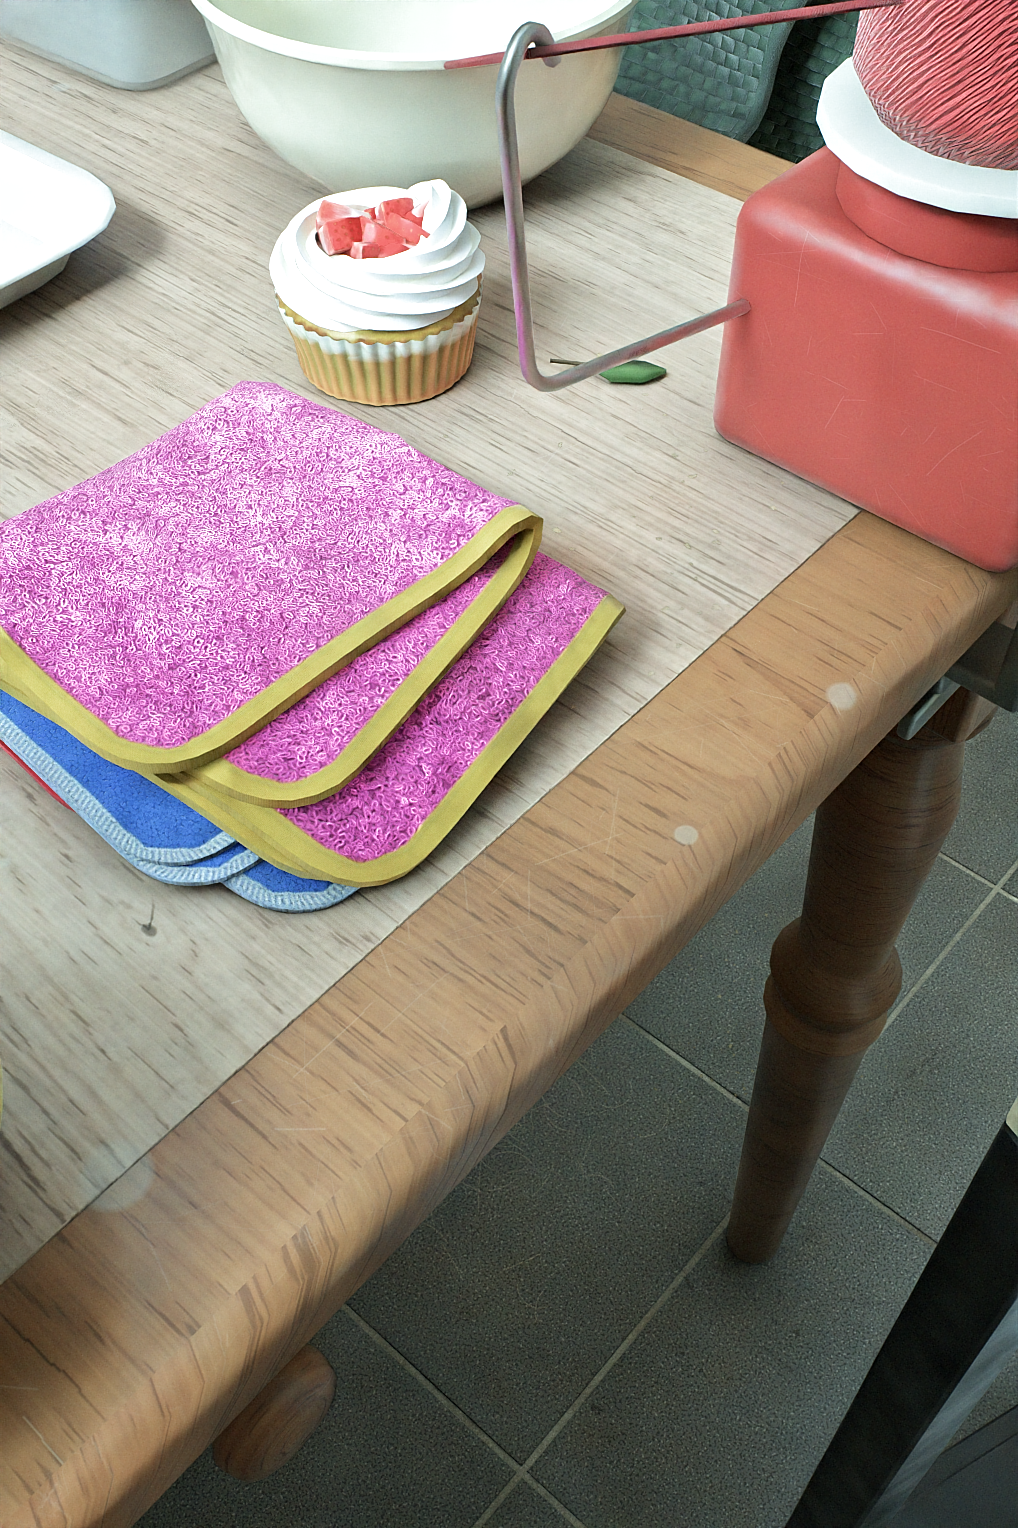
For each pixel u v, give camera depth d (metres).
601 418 0.462
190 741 0.334
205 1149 0.304
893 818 0.634
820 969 0.742
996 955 1.189
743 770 0.370
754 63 0.879
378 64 0.459
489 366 0.480
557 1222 1.044
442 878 0.347
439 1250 1.030
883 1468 0.582
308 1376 0.337
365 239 0.439
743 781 0.368
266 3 0.554
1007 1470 0.798
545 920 0.341
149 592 0.363
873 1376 0.556
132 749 0.332
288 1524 0.917
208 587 0.365
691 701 0.385
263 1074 0.315
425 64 0.459
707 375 0.477
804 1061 0.795
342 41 0.579
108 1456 0.267
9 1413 0.270
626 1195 1.057
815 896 0.707
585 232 0.533
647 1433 0.953
